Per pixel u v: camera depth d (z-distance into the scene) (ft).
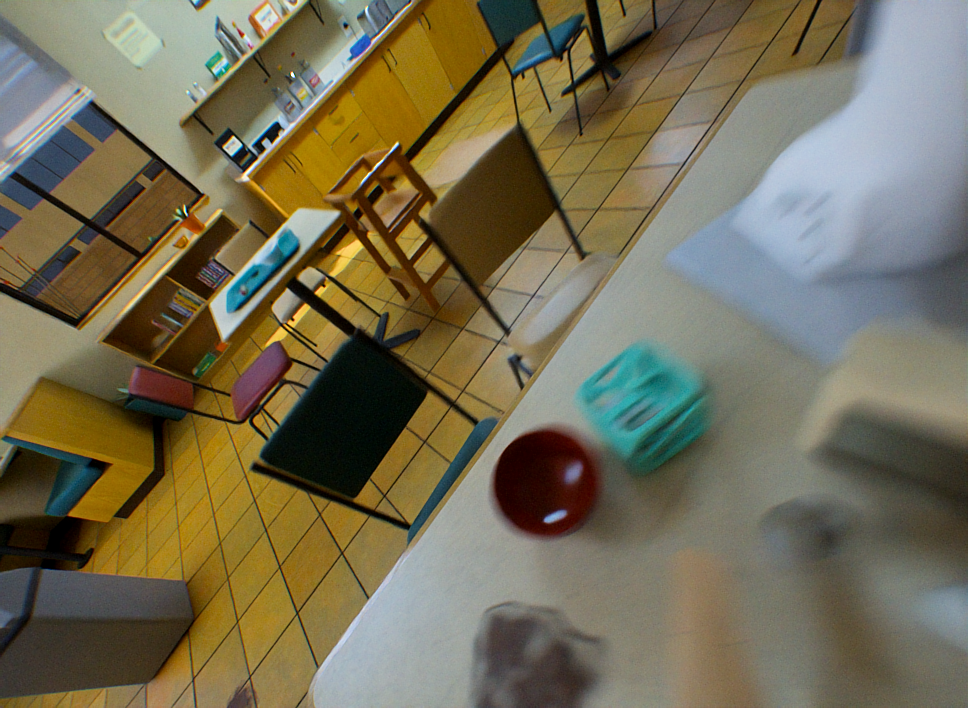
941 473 0.786
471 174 2.758
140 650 5.551
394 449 5.680
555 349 1.723
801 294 1.227
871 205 1.022
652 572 1.081
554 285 5.716
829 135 1.092
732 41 6.615
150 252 10.572
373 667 1.378
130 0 8.803
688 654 0.769
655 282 1.620
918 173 0.935
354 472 2.579
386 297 8.513
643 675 0.975
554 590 1.193
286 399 8.478
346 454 2.513
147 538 8.499
